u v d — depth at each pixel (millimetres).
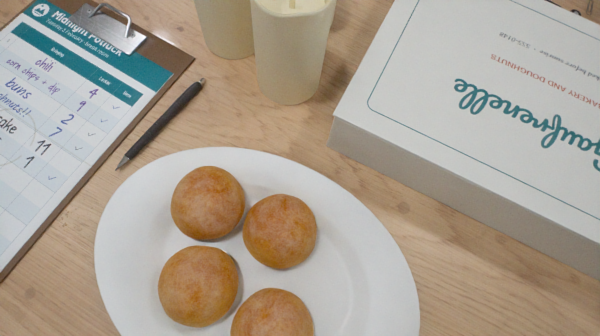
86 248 355
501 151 344
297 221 331
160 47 443
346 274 361
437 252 378
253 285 352
